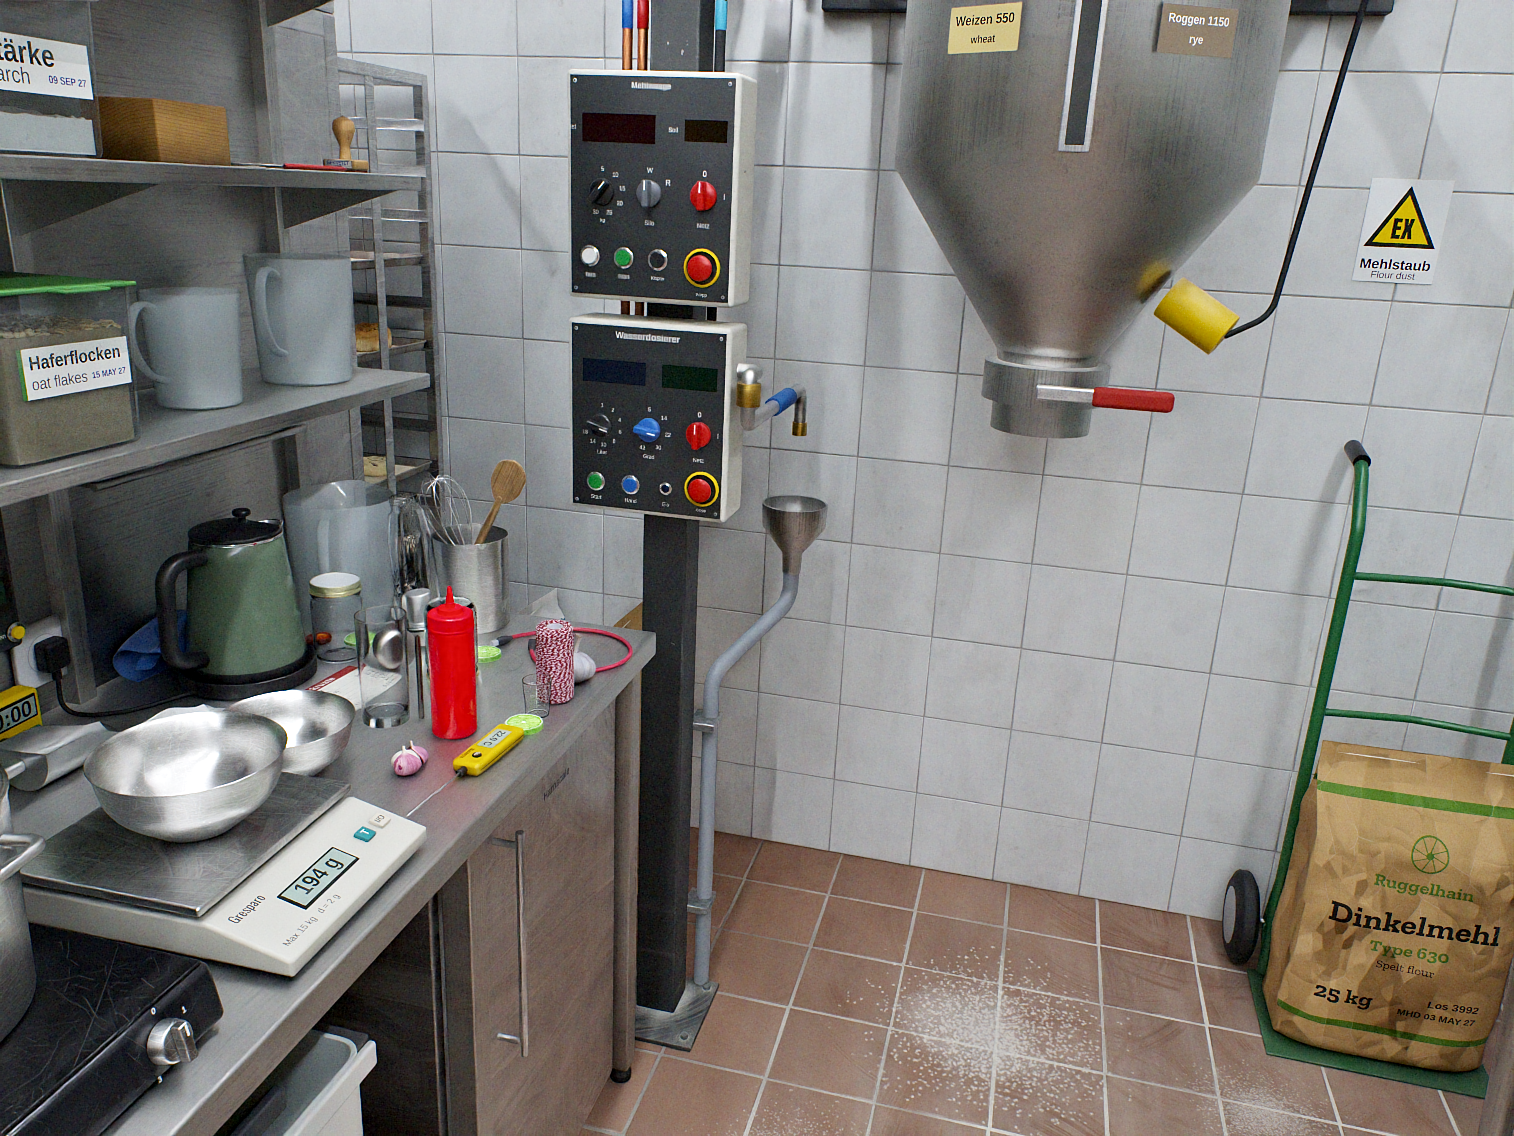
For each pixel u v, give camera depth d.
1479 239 2.159
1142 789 2.637
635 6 2.418
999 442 2.490
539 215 2.602
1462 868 2.094
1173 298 1.805
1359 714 2.283
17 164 1.080
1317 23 2.125
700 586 2.769
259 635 1.567
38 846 0.822
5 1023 0.854
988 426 2.486
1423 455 2.289
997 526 2.545
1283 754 2.533
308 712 1.438
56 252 1.438
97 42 1.462
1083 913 2.690
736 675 2.814
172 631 1.497
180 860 1.091
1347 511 2.356
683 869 2.223
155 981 0.924
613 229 1.748
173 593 1.488
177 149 1.373
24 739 1.358
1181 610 2.497
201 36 1.631
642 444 1.838
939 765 2.748
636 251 1.749
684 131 1.679
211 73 1.658
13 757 1.308
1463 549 2.321
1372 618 2.403
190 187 1.643
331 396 1.614
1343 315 2.253
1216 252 2.276
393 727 1.509
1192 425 2.381
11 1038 0.859
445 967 1.412
